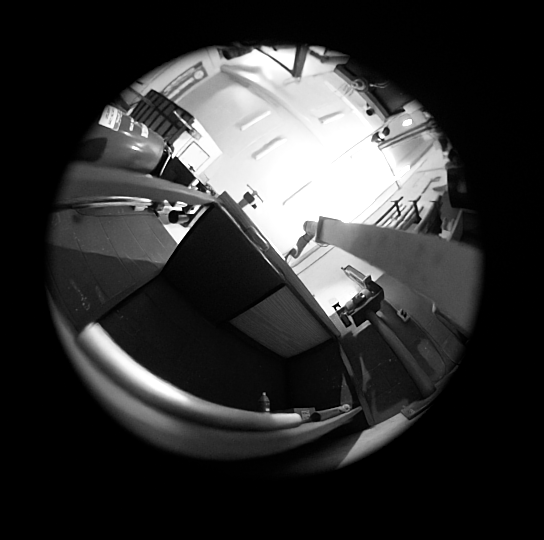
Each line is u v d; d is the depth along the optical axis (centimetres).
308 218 375.4
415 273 11.6
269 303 80.0
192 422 7.0
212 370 52.2
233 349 76.5
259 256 55.3
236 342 83.8
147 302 47.8
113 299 28.5
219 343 71.3
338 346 82.9
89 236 26.1
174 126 125.1
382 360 50.0
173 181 56.0
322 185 335.0
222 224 50.9
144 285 48.6
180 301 68.4
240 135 278.5
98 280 26.6
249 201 64.9
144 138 41.4
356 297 84.7
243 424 10.7
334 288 151.6
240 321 86.9
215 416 9.6
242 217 61.5
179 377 35.7
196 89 165.5
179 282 61.9
